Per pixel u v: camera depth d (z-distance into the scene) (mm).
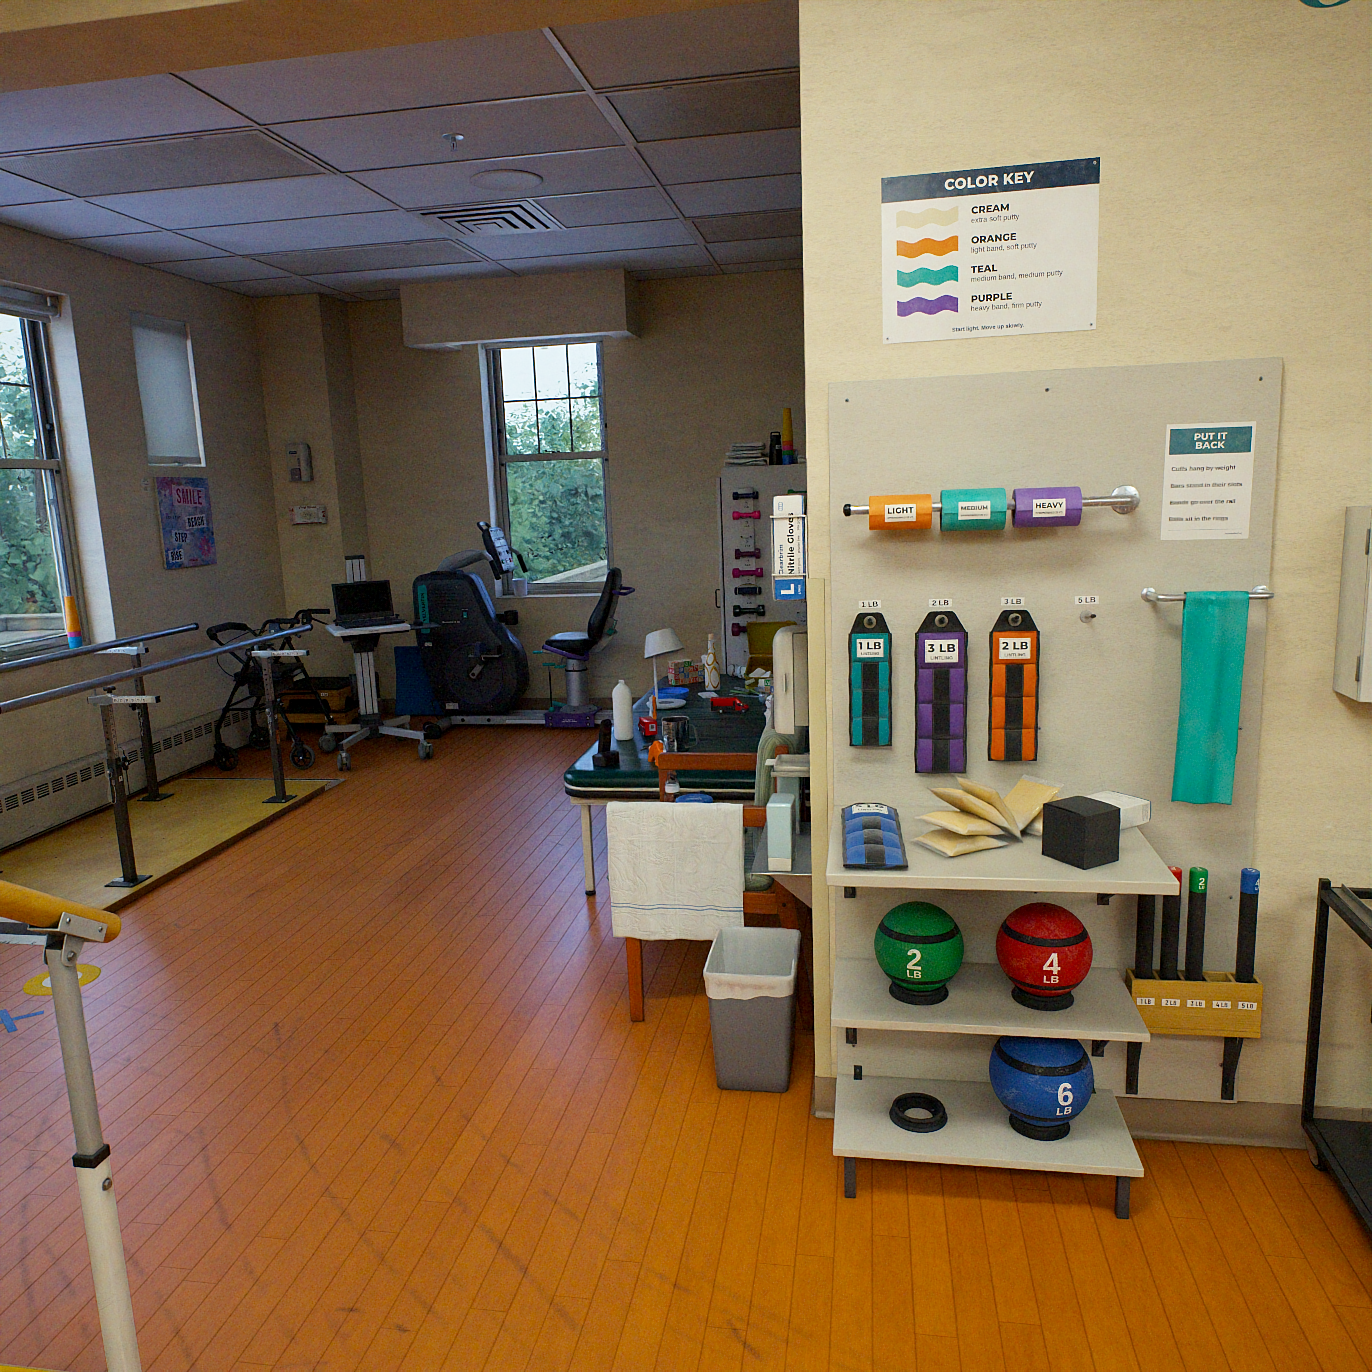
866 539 2346
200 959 3692
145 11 2272
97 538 5626
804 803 3540
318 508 7122
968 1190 2341
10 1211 2399
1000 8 2127
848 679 2380
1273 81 2070
